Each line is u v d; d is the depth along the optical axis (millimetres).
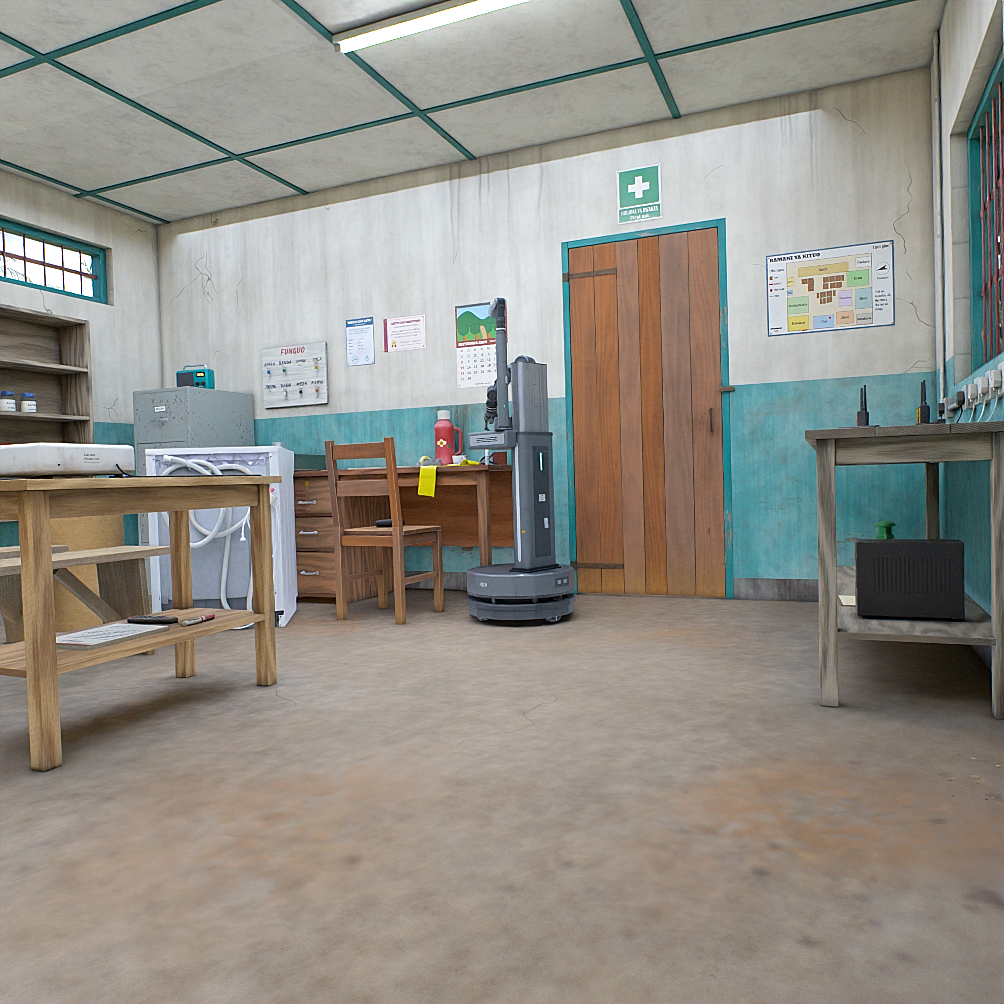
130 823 1603
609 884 1312
